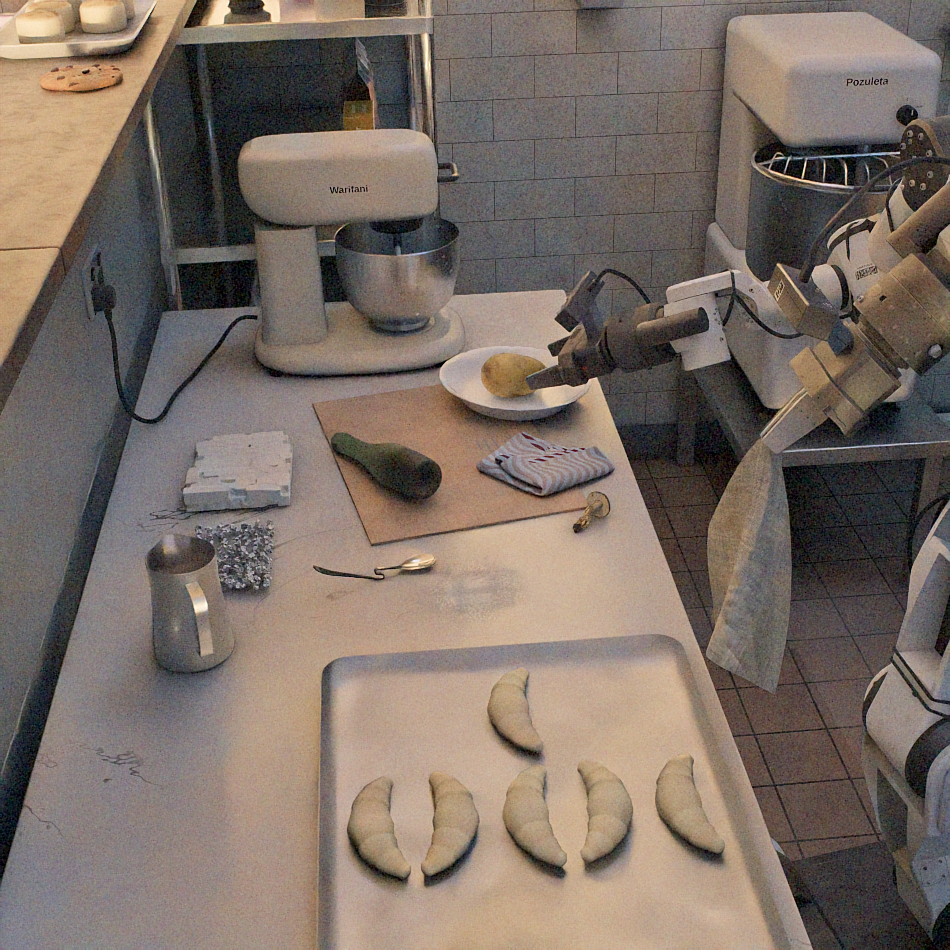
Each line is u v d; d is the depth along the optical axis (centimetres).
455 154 332.7
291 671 153.0
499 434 199.9
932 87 277.7
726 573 136.4
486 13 317.0
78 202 130.3
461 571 169.6
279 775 138.2
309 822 132.4
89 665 154.7
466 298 246.0
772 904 119.7
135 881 126.1
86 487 183.2
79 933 120.9
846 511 352.3
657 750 139.9
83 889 125.4
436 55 320.6
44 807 134.8
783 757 271.9
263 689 150.3
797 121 278.6
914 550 316.6
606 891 123.6
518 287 351.2
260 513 182.7
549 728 143.2
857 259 190.8
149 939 120.2
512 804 130.0
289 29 226.2
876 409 314.2
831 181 290.5
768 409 309.7
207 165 285.8
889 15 325.6
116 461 204.7
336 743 141.7
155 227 255.3
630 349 193.4
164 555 154.0
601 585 166.4
